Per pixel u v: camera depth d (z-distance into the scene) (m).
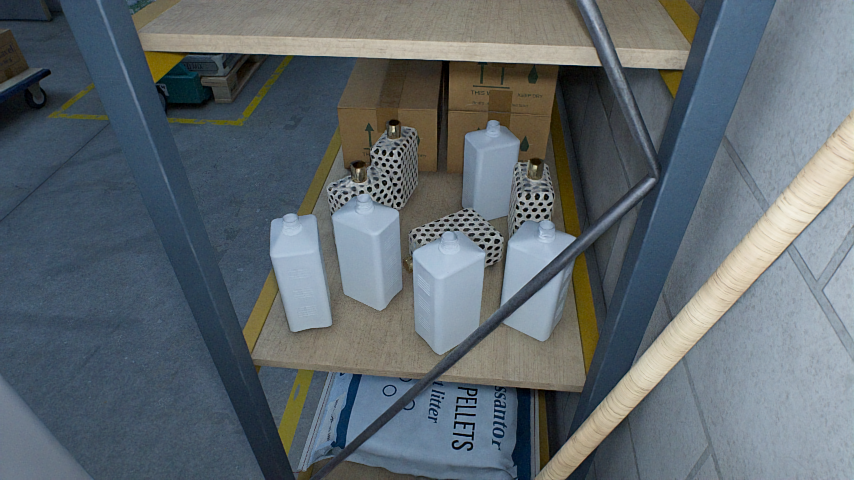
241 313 1.864
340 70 3.413
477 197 1.076
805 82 0.414
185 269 0.678
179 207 0.616
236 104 3.065
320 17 0.553
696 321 0.398
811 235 0.396
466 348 0.744
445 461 1.197
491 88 1.123
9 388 0.757
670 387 0.648
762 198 0.467
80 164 2.596
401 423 1.246
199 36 0.519
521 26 0.529
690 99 0.470
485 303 0.951
